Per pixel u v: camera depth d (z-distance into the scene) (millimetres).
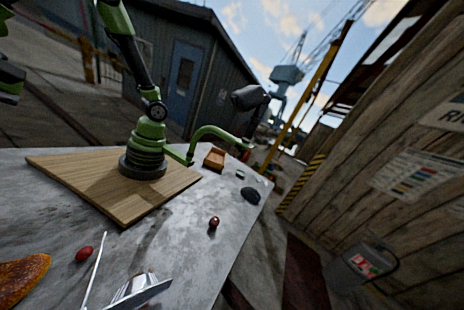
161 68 3435
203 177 752
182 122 3395
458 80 1294
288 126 2205
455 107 1310
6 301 241
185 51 2980
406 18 1997
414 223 1515
